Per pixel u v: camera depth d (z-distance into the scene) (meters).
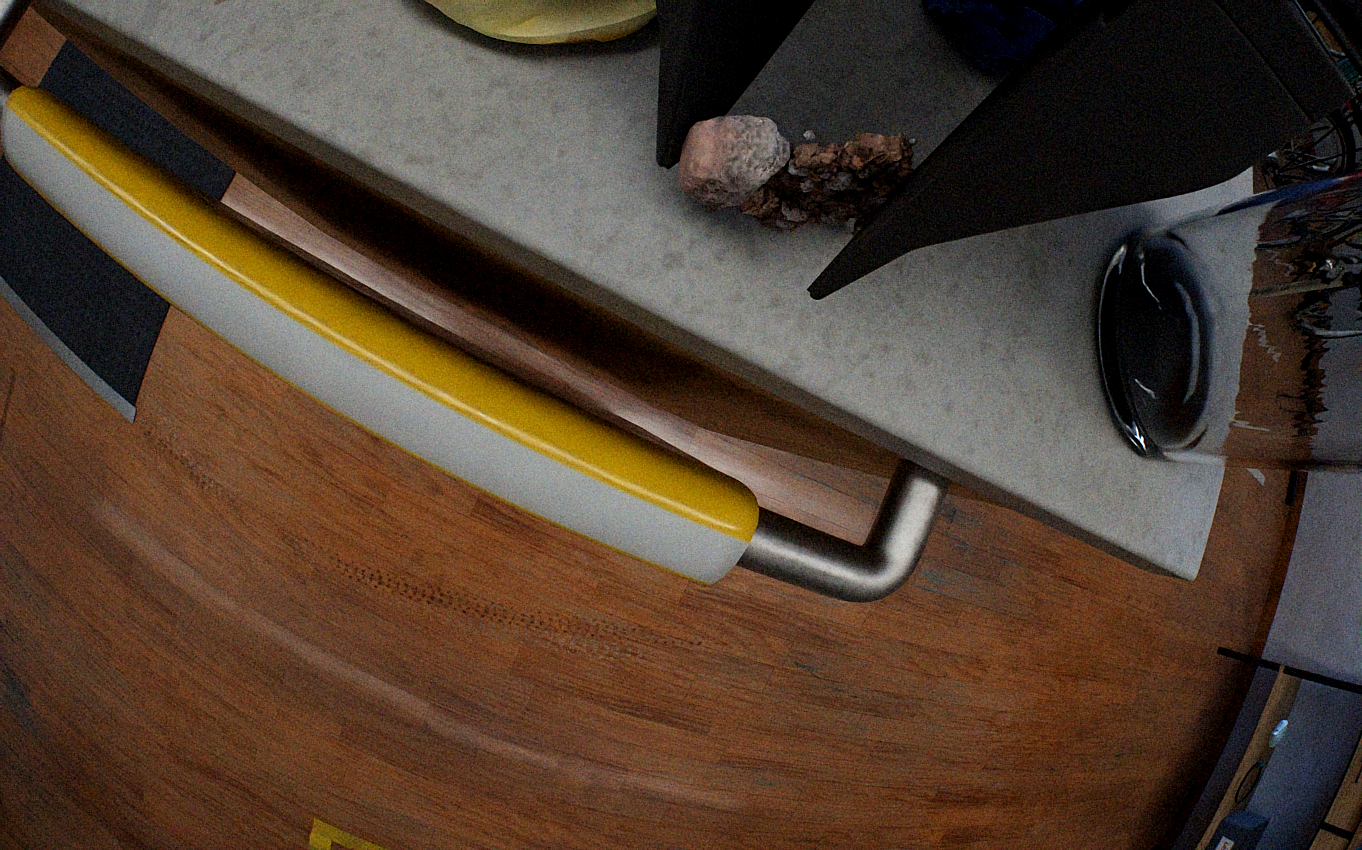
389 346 0.155
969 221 0.067
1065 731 1.276
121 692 0.522
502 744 0.826
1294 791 1.143
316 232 0.792
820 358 0.124
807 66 0.129
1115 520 0.155
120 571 0.575
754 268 0.121
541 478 0.170
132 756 0.494
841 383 0.125
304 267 0.158
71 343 0.563
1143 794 1.435
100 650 0.517
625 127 0.113
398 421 0.159
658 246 0.114
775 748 0.997
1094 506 0.152
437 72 0.100
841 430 0.237
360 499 0.793
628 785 0.893
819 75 0.130
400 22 0.097
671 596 0.960
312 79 0.090
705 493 0.187
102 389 0.595
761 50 0.093
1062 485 0.147
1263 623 1.716
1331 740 1.133
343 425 0.793
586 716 0.885
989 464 0.138
